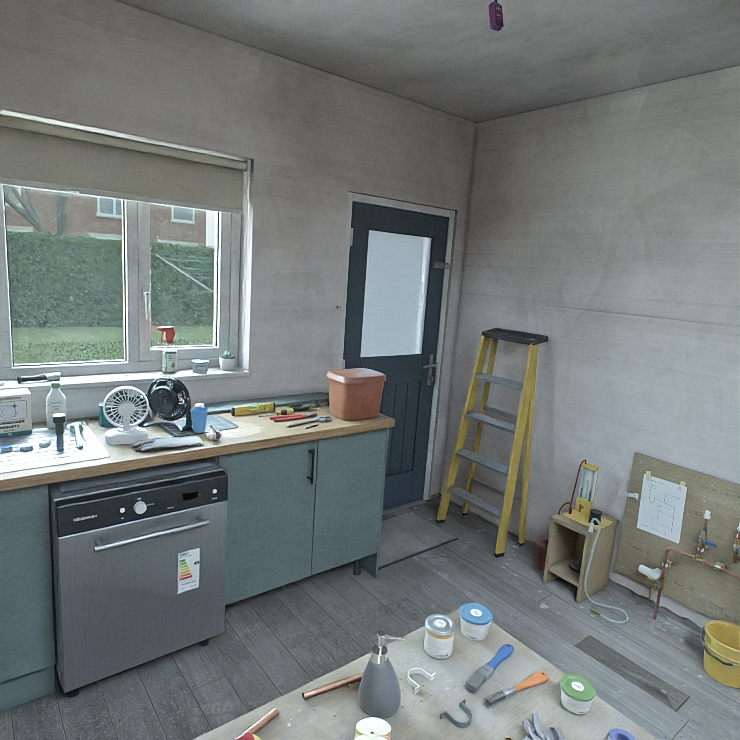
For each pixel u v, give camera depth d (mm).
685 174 2550
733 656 2246
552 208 3120
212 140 2502
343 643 2379
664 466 2687
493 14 1826
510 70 2592
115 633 1942
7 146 2084
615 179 2818
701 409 2555
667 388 2672
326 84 2807
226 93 2502
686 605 2643
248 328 2806
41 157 2158
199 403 2442
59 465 1839
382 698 1106
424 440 3816
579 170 2974
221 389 2763
